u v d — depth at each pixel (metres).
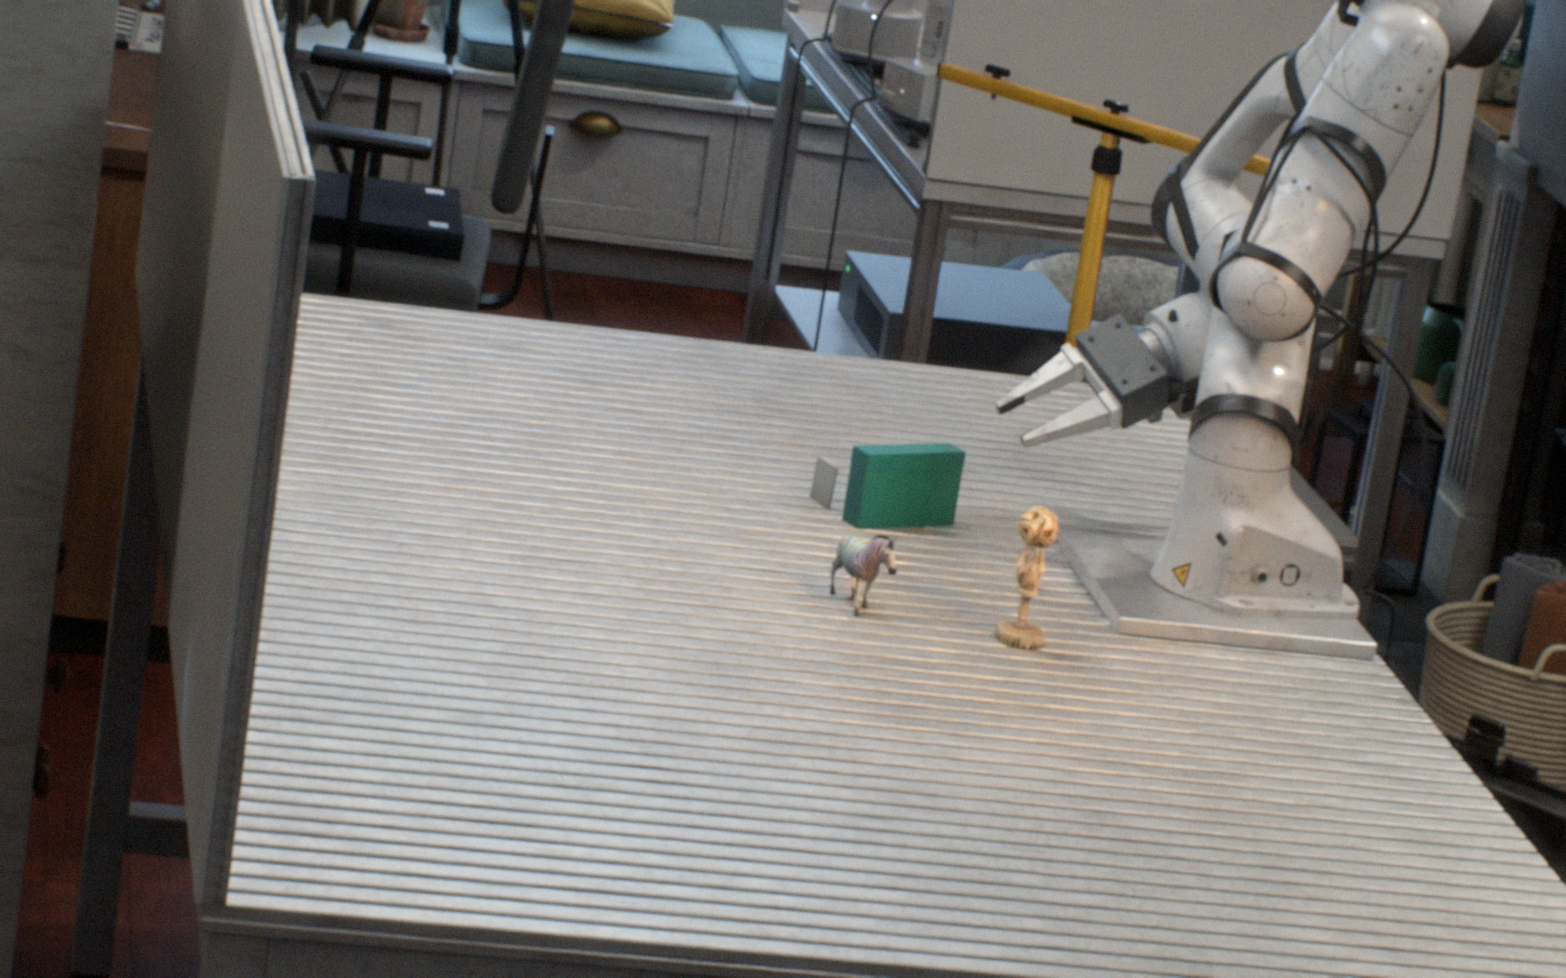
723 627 4.597
